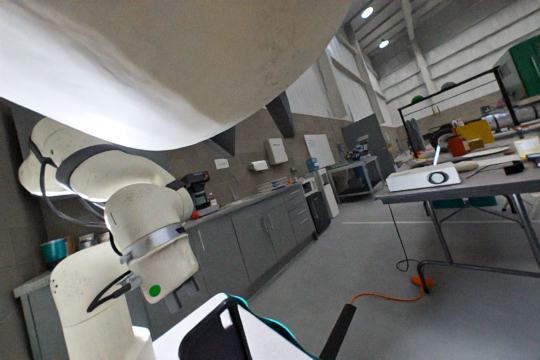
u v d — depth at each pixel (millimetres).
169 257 210
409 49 13939
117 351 275
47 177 279
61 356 782
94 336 261
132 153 1367
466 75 12061
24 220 969
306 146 3882
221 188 2181
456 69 12357
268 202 1881
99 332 265
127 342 291
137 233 199
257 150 2789
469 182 805
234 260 1452
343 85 7748
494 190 720
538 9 9769
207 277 1278
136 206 207
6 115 1065
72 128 262
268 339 317
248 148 2667
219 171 2223
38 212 1148
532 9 9878
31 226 1023
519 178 681
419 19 12320
